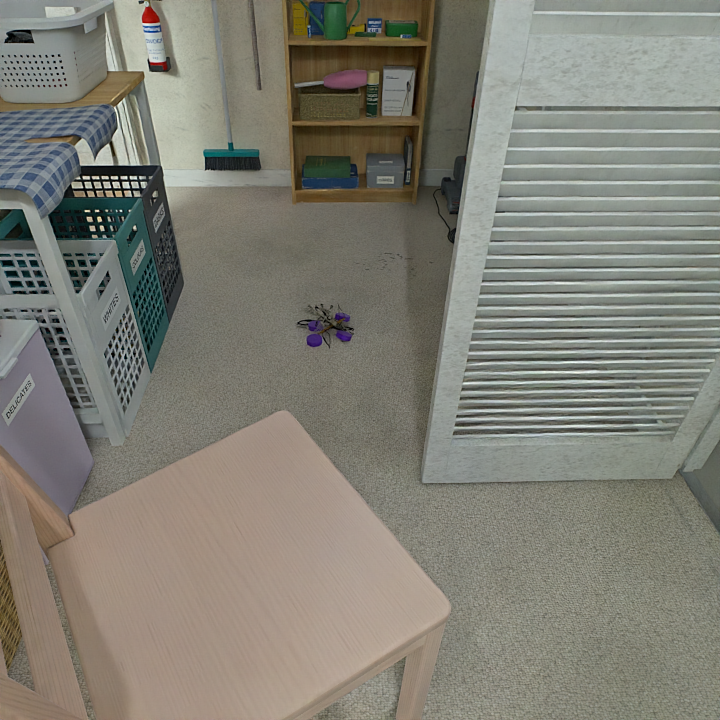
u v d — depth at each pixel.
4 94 1.515
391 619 0.783
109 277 1.636
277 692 0.709
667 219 1.065
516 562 1.356
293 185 2.898
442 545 1.390
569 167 0.985
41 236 1.208
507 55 0.866
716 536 1.419
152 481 0.965
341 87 2.720
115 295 1.571
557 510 1.475
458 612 1.258
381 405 1.778
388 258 2.524
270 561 0.850
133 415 1.705
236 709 0.693
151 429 1.685
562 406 1.784
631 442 1.451
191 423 1.707
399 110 2.780
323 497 0.943
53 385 1.345
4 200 1.159
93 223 1.836
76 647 0.751
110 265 1.523
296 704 0.698
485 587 1.305
